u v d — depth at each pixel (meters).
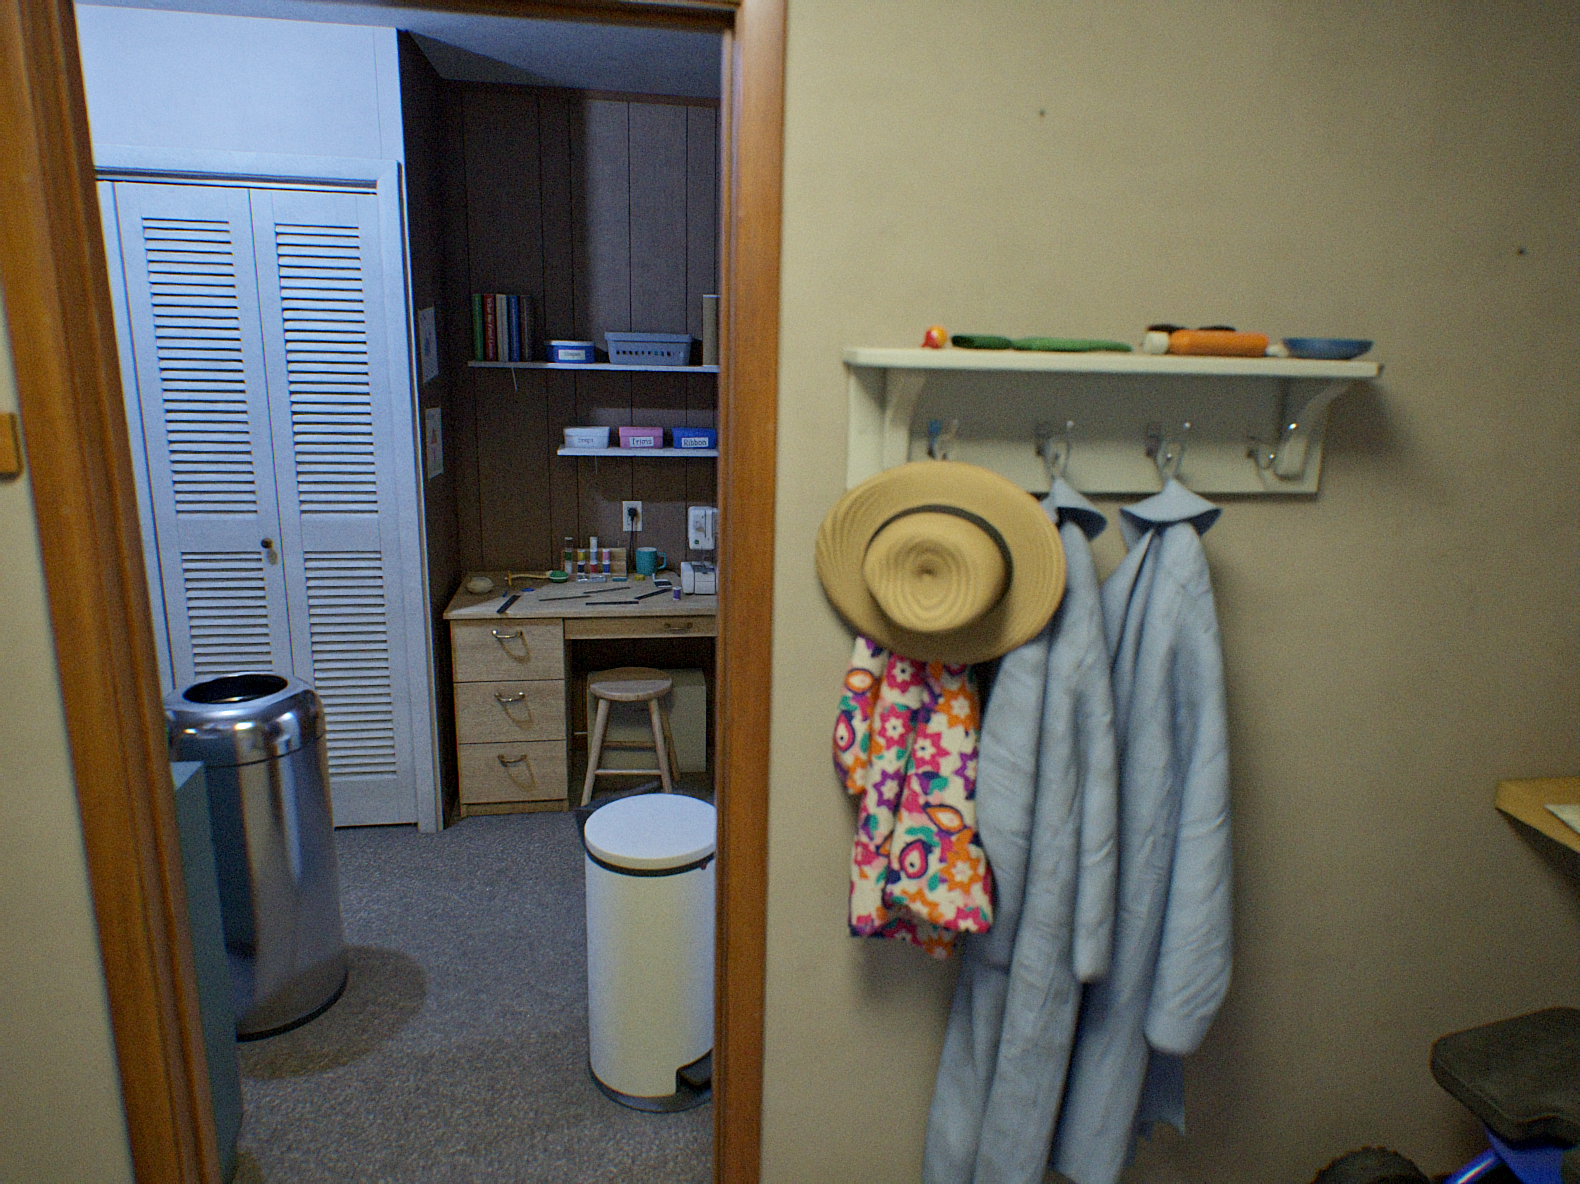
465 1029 2.494
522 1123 2.207
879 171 1.382
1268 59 1.434
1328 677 1.693
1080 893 1.461
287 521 3.170
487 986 2.657
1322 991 1.849
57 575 1.314
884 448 1.436
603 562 3.861
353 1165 2.085
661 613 3.466
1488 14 1.472
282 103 2.876
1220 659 1.465
